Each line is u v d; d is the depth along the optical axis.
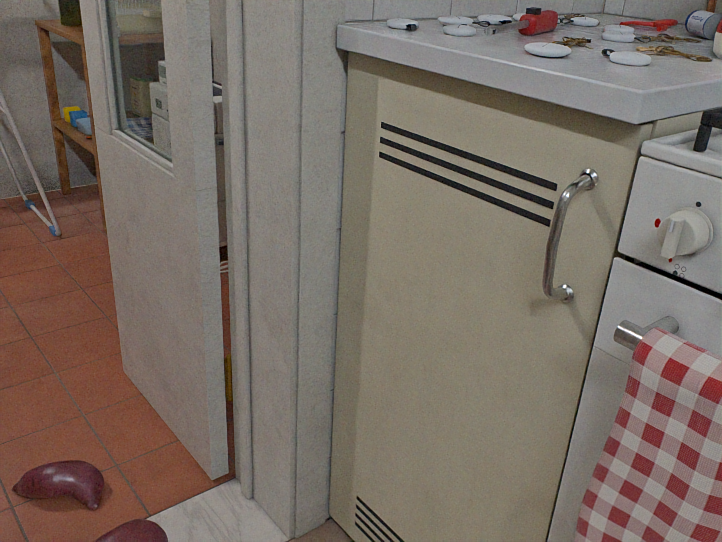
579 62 0.724
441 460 0.984
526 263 0.773
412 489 1.059
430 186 0.866
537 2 1.146
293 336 1.087
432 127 0.839
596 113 0.639
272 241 1.057
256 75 0.979
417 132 0.861
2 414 1.550
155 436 1.512
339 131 0.982
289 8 0.878
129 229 1.419
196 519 1.308
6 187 2.702
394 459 1.078
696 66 0.743
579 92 0.647
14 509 1.308
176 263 1.261
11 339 1.823
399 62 0.828
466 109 0.789
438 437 0.976
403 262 0.944
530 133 0.727
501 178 0.773
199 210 1.137
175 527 1.288
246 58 0.989
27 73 2.596
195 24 1.015
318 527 1.307
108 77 1.326
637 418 0.605
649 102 0.611
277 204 1.019
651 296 0.646
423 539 1.068
